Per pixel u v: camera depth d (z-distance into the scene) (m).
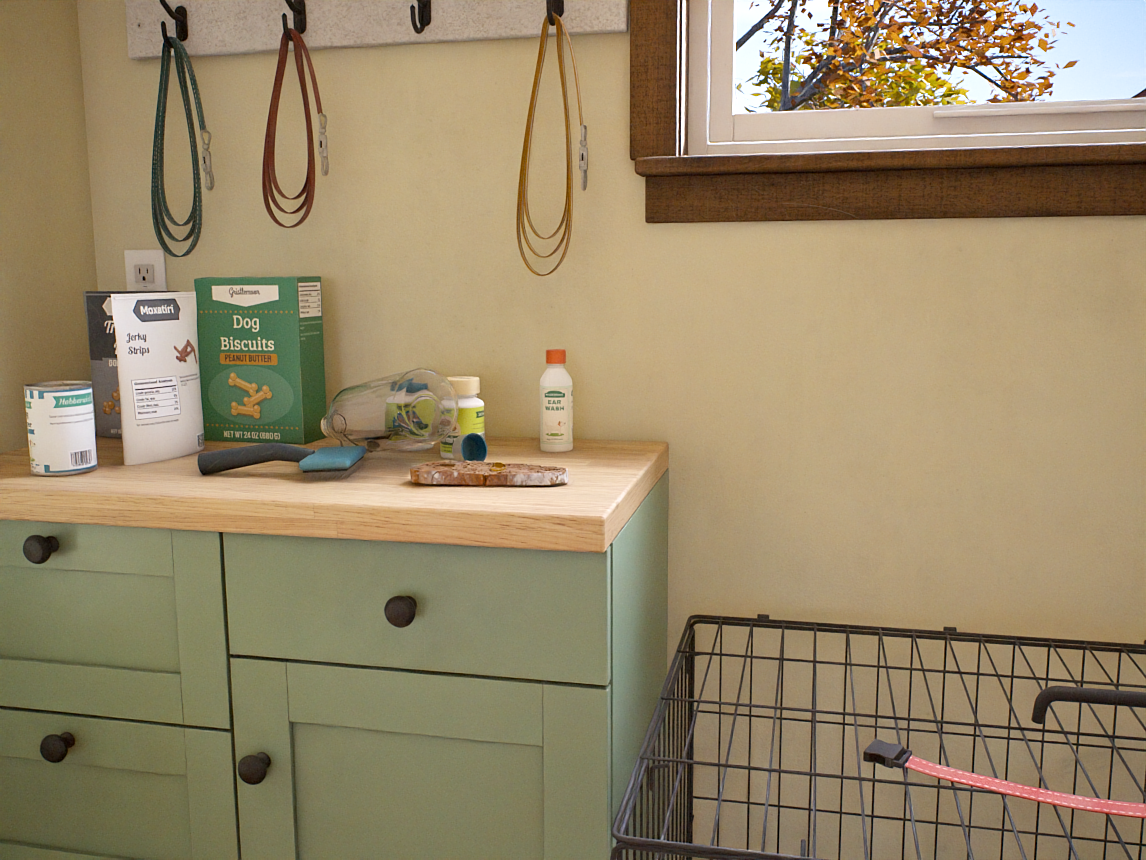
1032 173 1.326
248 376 1.486
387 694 1.149
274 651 1.173
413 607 1.098
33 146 1.522
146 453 1.339
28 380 1.525
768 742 1.527
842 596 1.471
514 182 1.490
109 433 1.549
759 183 1.402
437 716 1.139
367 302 1.567
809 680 1.500
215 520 1.137
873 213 1.375
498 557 1.095
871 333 1.411
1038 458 1.386
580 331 1.500
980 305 1.374
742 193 1.409
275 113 1.510
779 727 1.520
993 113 1.394
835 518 1.458
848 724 1.408
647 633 1.338
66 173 1.590
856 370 1.422
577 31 1.421
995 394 1.386
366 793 1.182
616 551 1.106
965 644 1.443
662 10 1.397
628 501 1.171
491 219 1.506
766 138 1.481
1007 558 1.414
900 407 1.416
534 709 1.112
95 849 1.279
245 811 1.213
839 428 1.438
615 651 1.117
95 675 1.232
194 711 1.208
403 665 1.139
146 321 1.343
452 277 1.532
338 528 1.105
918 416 1.413
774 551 1.484
